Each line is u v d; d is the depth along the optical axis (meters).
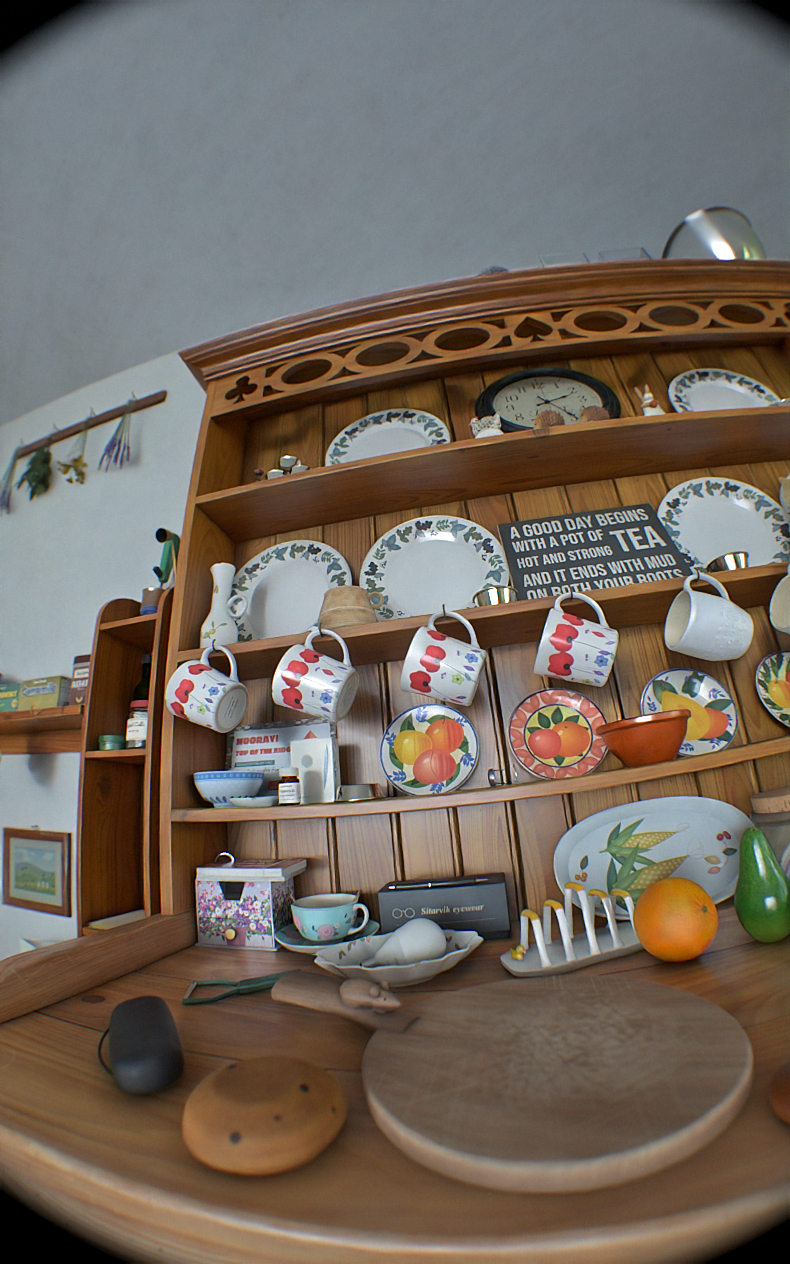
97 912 0.626
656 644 0.737
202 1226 0.125
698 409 0.865
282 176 0.885
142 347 1.279
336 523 0.922
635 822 0.640
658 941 0.376
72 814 0.826
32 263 0.921
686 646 0.548
